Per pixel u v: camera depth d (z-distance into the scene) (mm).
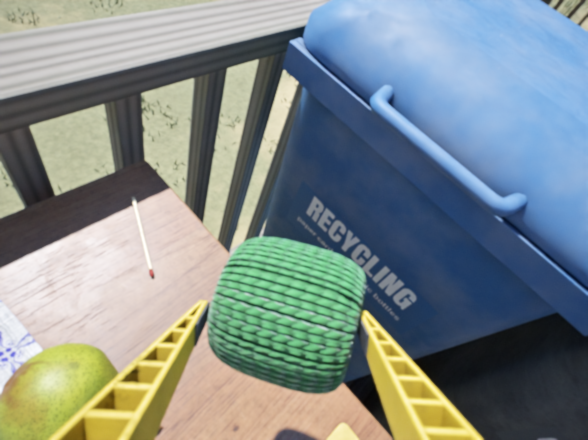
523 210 367
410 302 584
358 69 421
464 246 458
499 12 499
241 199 863
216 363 338
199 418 310
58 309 326
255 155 750
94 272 353
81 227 374
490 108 371
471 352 741
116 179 418
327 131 527
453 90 383
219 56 436
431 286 534
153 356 140
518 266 394
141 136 478
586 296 359
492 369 599
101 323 330
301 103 548
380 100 377
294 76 486
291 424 328
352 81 434
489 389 583
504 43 438
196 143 595
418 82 396
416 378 133
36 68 325
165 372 125
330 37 430
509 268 402
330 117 510
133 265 367
